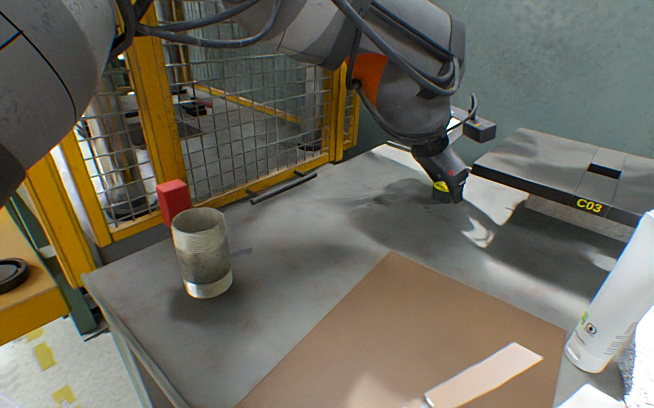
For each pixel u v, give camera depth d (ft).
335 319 1.368
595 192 1.455
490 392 1.146
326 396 1.104
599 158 1.795
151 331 1.279
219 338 1.269
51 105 0.484
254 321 1.343
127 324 1.299
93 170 2.326
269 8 1.076
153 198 1.979
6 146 0.470
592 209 1.406
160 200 1.621
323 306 1.427
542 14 2.088
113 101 1.621
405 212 2.092
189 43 0.749
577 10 1.978
